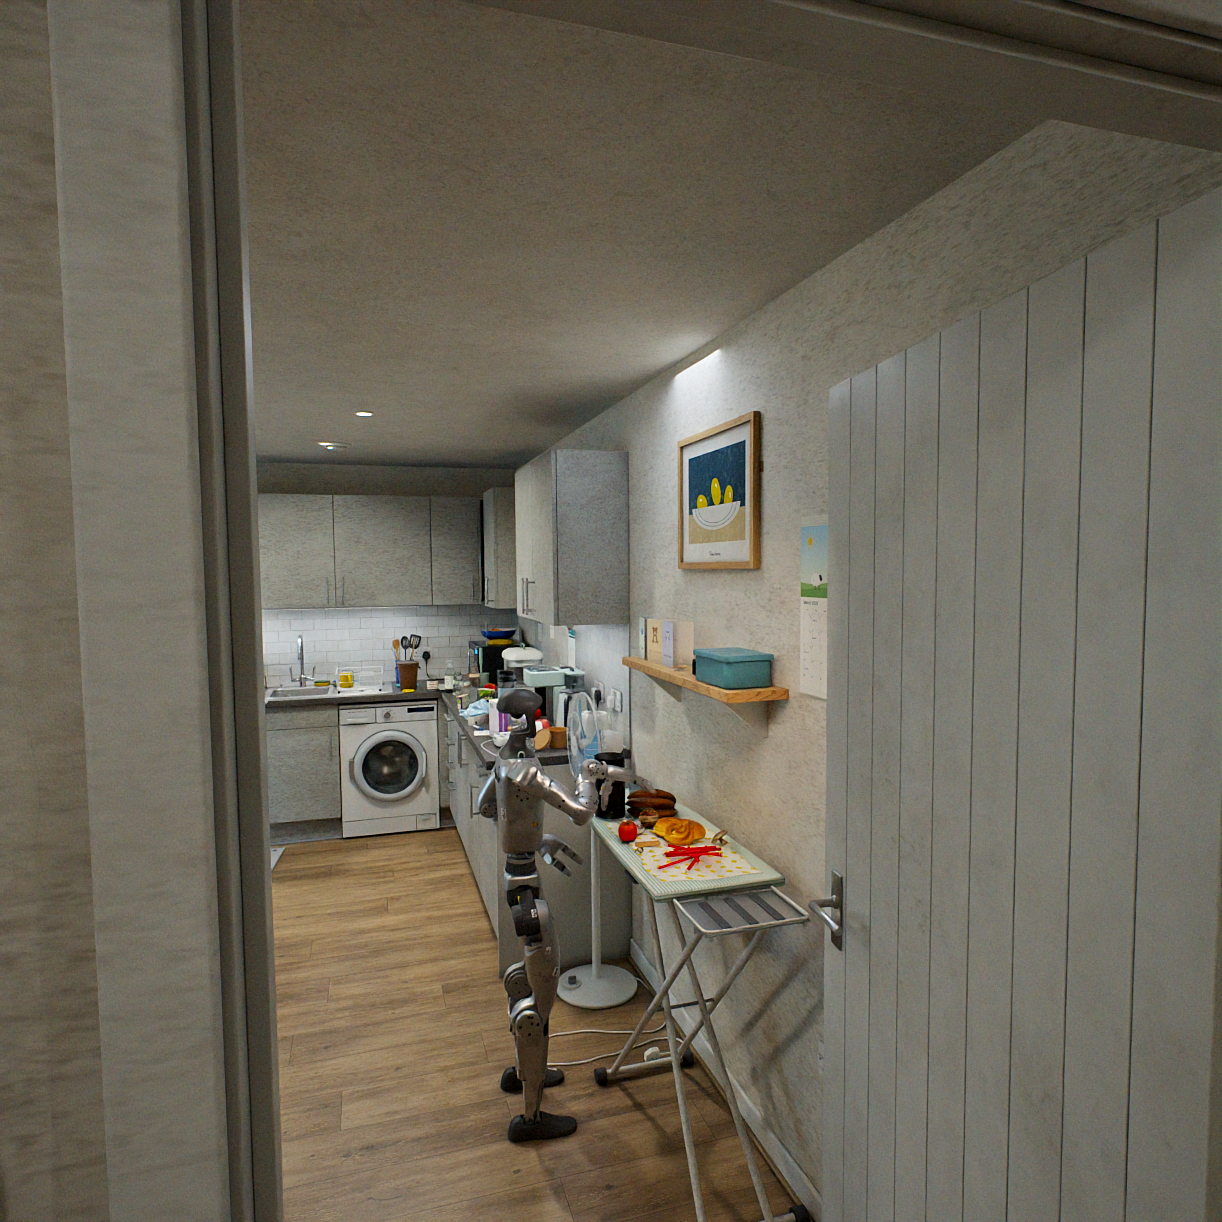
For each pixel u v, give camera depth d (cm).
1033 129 130.7
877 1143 143.4
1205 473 76.1
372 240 172.4
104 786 36.3
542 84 117.4
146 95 35.2
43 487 36.1
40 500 36.1
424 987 321.3
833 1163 162.1
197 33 37.0
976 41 52.7
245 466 41.1
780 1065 221.5
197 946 37.9
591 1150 230.5
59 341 36.0
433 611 560.6
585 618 330.0
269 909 43.9
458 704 440.2
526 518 374.2
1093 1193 92.1
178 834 37.3
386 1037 287.2
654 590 307.1
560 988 316.4
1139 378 83.5
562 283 199.6
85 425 35.3
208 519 38.2
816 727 198.9
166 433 36.2
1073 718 94.0
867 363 175.0
